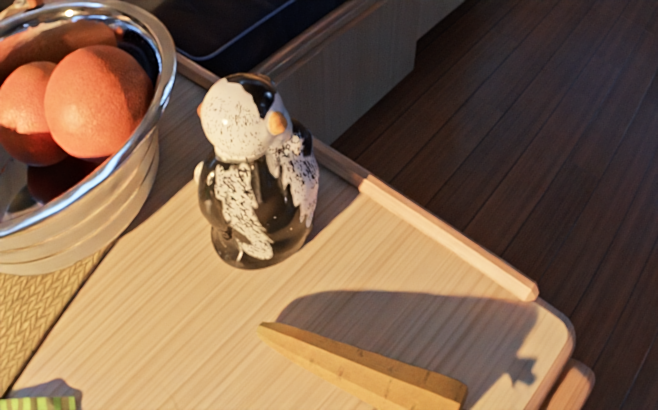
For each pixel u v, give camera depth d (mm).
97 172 278
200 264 348
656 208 1243
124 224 347
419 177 1306
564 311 1107
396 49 1336
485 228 1226
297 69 1055
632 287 1128
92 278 343
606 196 1266
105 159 328
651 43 1605
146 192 360
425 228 352
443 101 1440
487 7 1676
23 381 303
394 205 361
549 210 1248
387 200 363
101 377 306
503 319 323
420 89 1465
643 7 1724
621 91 1470
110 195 313
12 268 317
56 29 386
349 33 1127
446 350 314
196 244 356
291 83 1066
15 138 342
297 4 1007
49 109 305
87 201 296
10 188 374
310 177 318
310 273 343
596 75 1505
